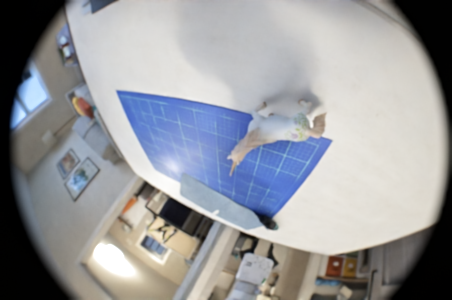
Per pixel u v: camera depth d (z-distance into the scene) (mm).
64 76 1519
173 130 377
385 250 460
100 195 1371
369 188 234
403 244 350
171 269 3087
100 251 1798
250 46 170
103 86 386
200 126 323
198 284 714
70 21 197
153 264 3077
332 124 195
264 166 329
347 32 101
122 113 451
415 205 177
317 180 292
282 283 1536
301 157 266
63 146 1748
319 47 132
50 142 1468
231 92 237
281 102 213
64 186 1282
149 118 388
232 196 512
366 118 158
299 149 256
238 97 238
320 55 139
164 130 396
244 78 210
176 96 291
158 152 520
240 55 185
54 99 1480
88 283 638
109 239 2797
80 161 1625
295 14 115
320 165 261
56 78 1361
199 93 263
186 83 257
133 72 285
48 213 932
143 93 322
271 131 172
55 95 1478
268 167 326
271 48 161
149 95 318
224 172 417
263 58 176
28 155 1123
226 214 705
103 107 503
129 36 211
